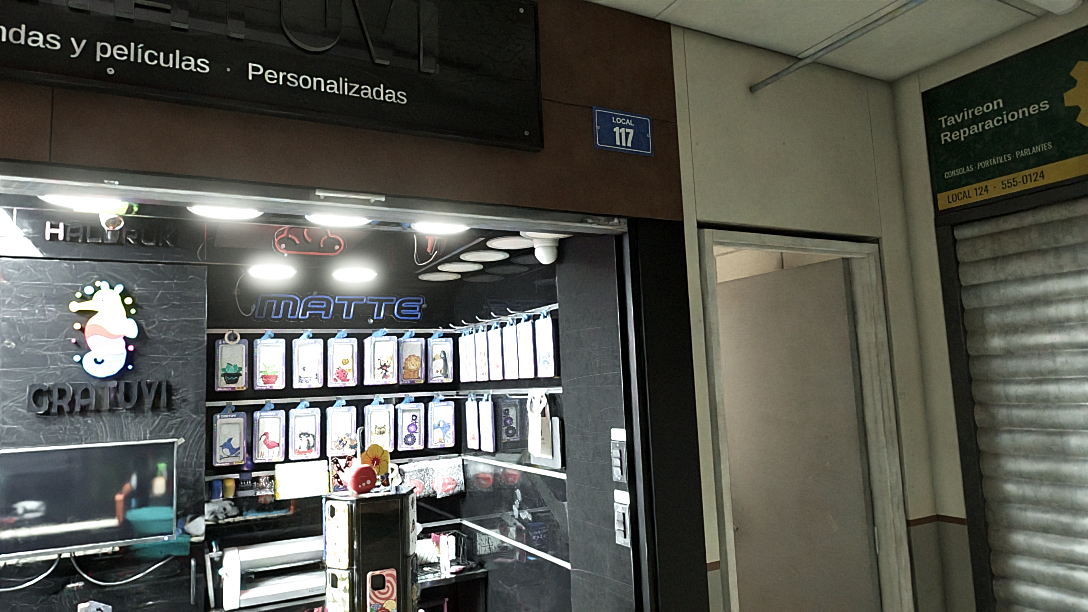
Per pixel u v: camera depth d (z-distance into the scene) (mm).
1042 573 2107
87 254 2380
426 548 2965
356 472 1739
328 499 1723
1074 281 2045
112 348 2363
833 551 2457
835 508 2453
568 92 1858
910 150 2494
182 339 2487
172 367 2461
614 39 1955
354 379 2911
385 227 2115
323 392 2899
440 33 1660
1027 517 2147
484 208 1718
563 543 2295
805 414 2573
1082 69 2022
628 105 1950
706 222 2076
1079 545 2025
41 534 2167
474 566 2900
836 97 2397
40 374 2277
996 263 2243
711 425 1994
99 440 2332
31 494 2159
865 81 2486
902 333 2413
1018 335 2182
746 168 2147
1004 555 2211
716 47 2149
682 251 1984
